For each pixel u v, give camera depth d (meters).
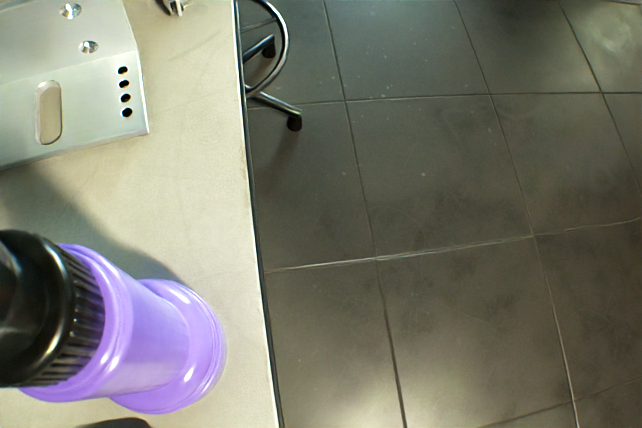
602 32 1.519
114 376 0.074
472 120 1.298
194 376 0.132
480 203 1.207
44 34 0.176
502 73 1.376
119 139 0.193
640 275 1.185
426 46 1.378
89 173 0.188
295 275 1.090
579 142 1.320
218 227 0.186
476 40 1.413
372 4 1.417
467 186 1.221
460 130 1.281
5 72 0.187
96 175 0.188
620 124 1.369
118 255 0.177
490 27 1.443
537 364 1.069
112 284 0.077
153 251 0.180
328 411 0.988
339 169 1.198
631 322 1.131
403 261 1.129
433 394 1.022
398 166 1.219
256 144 1.199
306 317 1.058
